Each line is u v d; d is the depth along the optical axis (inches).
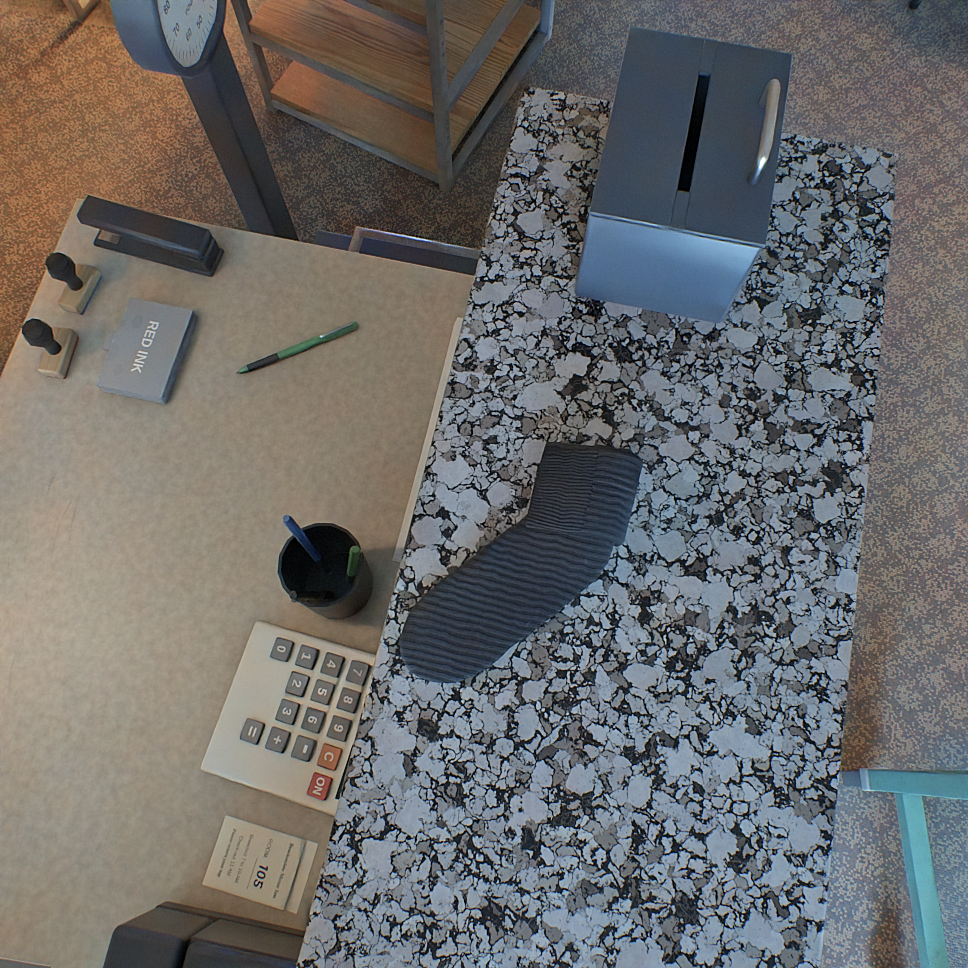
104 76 79.52
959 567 65.17
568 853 20.58
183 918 29.20
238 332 38.34
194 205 75.27
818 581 22.50
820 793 20.94
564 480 22.76
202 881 31.64
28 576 35.10
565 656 21.97
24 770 32.84
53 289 39.06
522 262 25.41
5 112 78.40
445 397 24.15
